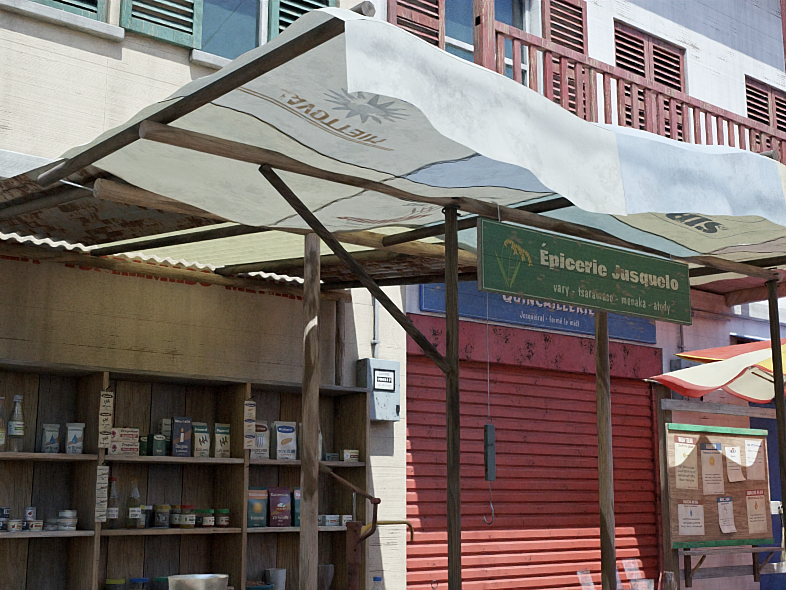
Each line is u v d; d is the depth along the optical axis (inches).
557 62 289.95
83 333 192.92
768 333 335.99
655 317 127.62
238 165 101.96
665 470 236.25
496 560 253.01
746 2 357.96
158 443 186.78
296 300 223.62
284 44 75.11
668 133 320.77
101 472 176.88
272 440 203.84
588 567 272.72
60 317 190.65
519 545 258.50
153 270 199.58
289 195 97.67
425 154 95.34
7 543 177.69
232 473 198.15
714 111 279.87
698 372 221.99
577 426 278.32
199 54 215.26
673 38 327.16
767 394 244.49
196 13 216.51
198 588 89.84
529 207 119.84
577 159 77.60
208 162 102.70
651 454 295.63
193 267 209.27
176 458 186.91
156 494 195.84
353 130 90.00
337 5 244.38
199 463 196.25
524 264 114.49
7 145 189.23
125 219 158.81
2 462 179.17
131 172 110.03
